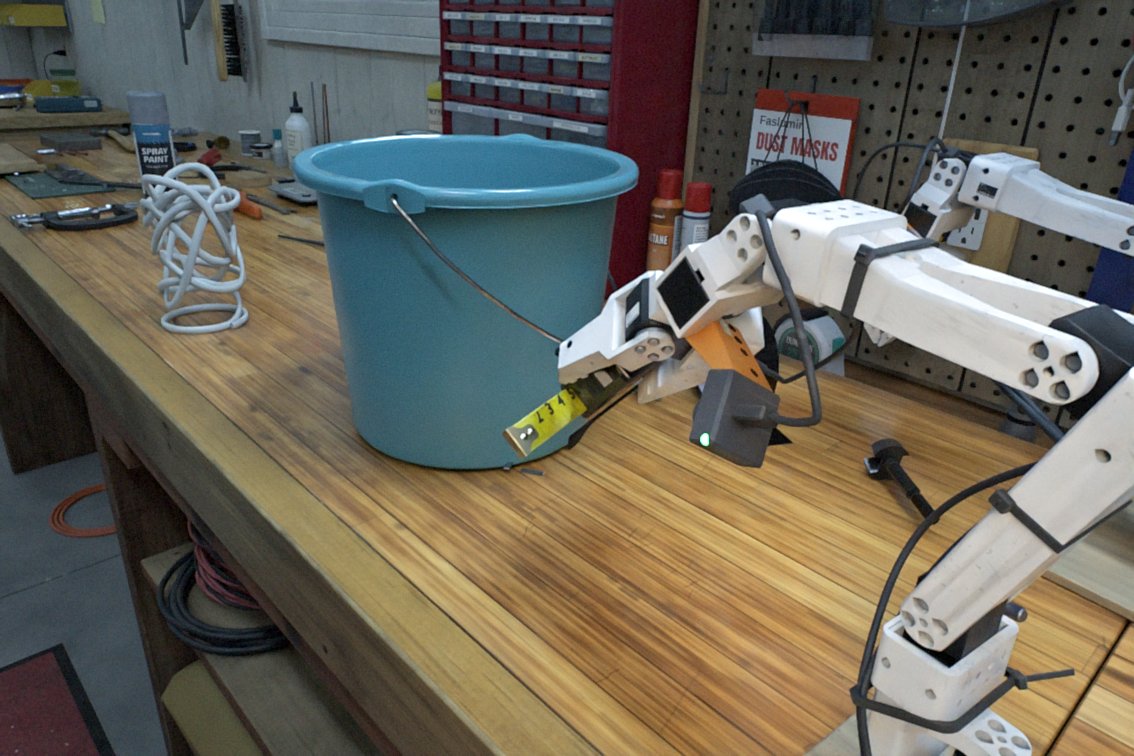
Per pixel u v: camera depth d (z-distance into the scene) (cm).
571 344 45.6
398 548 56.4
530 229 57.5
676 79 104.2
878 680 33.6
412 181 77.2
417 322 59.8
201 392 78.1
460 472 66.1
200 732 122.4
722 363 36.6
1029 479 26.6
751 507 62.9
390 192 54.3
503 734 42.1
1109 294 75.7
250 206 143.3
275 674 104.5
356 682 53.9
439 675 45.7
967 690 32.0
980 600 29.0
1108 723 44.2
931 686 31.4
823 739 41.5
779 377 46.2
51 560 196.0
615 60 96.3
